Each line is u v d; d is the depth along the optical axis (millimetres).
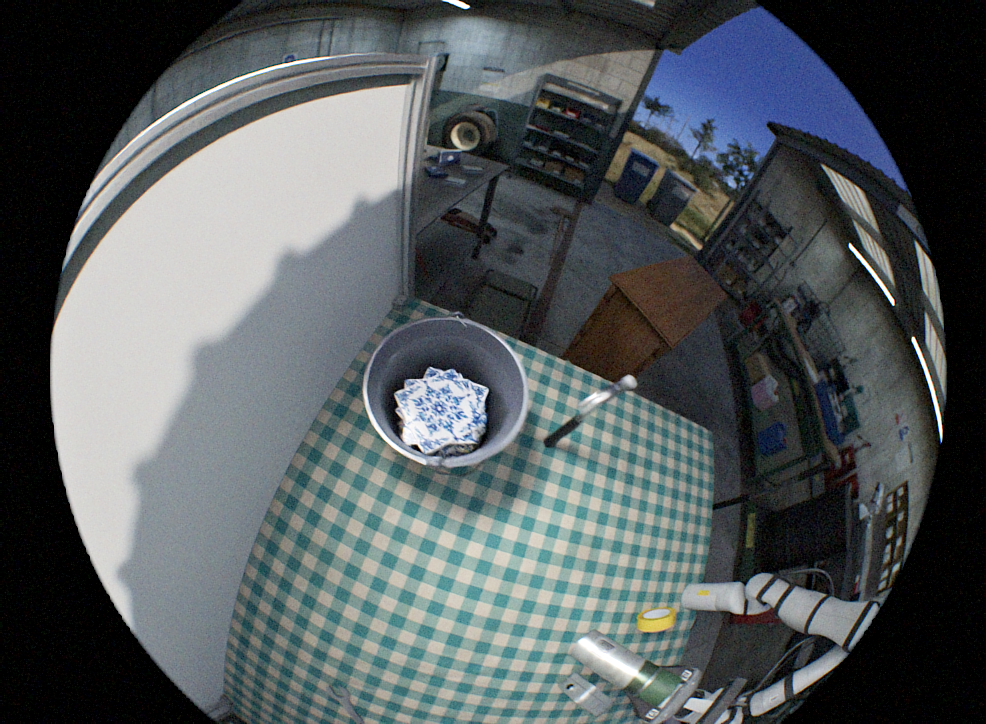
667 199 3832
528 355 881
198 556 215
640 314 1248
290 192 278
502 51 2010
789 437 2286
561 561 586
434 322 585
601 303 1401
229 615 257
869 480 965
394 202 570
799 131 846
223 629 211
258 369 369
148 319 125
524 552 584
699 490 768
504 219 2727
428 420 582
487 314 1826
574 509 665
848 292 1970
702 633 1008
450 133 2940
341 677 297
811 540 795
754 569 1277
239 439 351
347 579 454
